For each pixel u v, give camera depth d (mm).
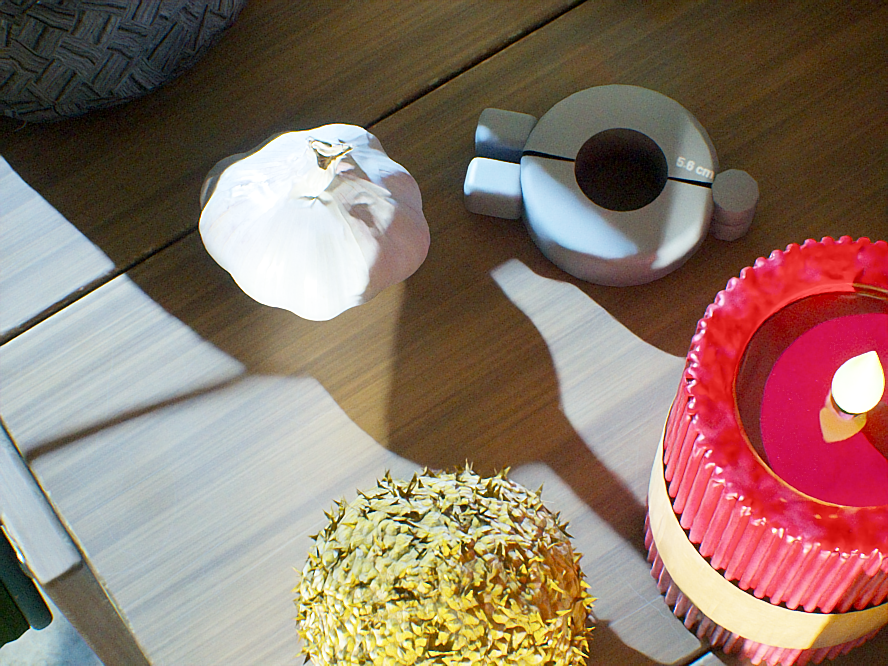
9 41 538
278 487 549
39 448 554
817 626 481
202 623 536
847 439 439
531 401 558
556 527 498
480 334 565
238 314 568
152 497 549
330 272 532
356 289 539
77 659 1280
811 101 591
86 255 575
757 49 597
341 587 479
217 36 585
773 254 450
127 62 560
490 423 555
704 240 575
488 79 594
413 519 481
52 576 587
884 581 454
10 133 590
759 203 579
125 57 556
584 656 532
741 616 490
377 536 479
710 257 573
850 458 437
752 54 597
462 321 567
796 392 443
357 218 532
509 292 570
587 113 568
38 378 561
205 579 540
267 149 543
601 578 539
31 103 575
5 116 592
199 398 559
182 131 589
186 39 564
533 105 591
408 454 552
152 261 574
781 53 597
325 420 556
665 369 561
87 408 558
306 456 553
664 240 553
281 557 542
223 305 569
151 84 569
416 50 598
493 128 568
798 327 448
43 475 551
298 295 535
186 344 565
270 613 537
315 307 538
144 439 555
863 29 600
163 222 579
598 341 564
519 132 568
